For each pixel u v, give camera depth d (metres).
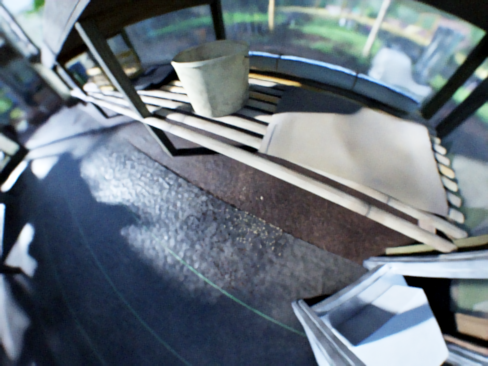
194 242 0.551
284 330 0.361
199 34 2.233
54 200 0.715
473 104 0.278
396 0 3.706
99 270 0.483
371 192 0.304
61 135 1.240
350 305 0.280
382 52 0.918
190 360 0.315
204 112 0.477
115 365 0.271
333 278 0.433
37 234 0.571
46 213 0.658
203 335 0.366
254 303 0.421
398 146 0.350
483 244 0.126
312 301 0.403
